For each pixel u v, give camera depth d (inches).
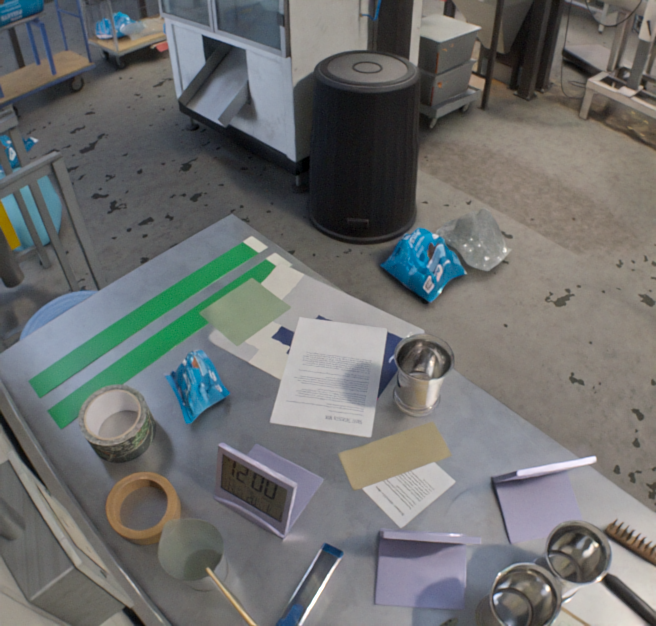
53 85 143.64
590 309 84.80
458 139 118.92
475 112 128.21
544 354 78.65
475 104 131.21
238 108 97.75
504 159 113.90
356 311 37.98
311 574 25.65
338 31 86.75
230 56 103.42
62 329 36.60
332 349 35.70
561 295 86.80
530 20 124.80
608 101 137.94
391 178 86.43
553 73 148.44
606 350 79.15
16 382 33.43
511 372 76.48
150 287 39.41
